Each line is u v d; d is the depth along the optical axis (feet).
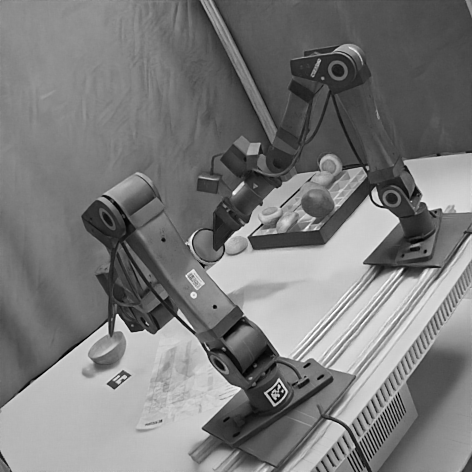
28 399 4.189
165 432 2.948
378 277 3.362
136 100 5.133
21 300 4.486
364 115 3.015
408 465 3.838
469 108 4.202
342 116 5.285
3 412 4.177
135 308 2.965
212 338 2.424
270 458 2.259
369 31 4.440
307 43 5.031
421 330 2.690
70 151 4.728
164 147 5.323
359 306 3.177
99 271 3.132
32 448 3.427
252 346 2.442
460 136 4.400
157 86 5.309
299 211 4.801
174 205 5.444
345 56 2.832
